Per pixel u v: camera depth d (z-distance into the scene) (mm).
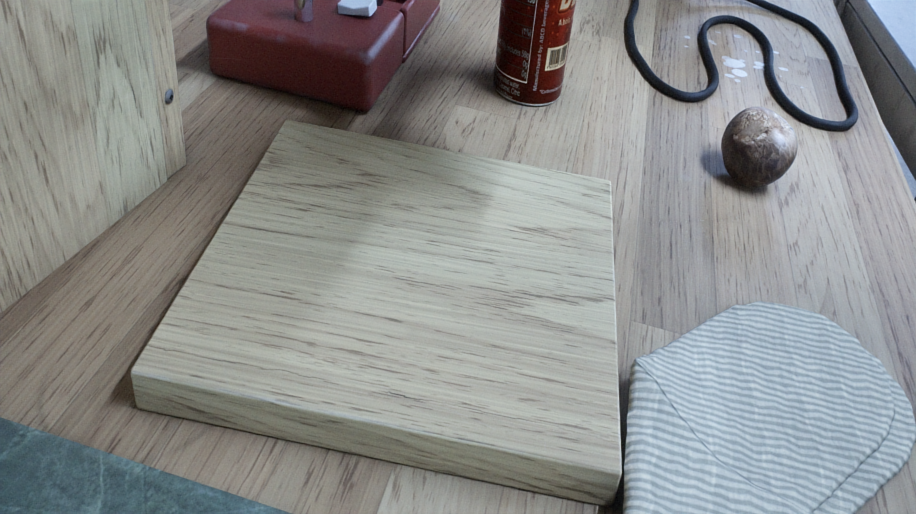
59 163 353
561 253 389
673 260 428
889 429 343
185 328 321
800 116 574
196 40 561
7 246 337
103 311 350
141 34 383
